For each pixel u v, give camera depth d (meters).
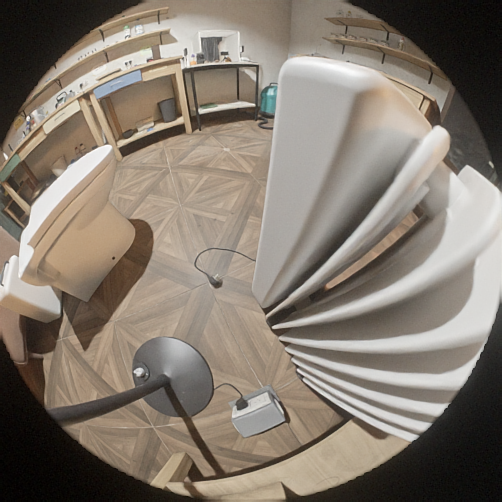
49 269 0.326
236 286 0.600
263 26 0.796
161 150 1.238
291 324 0.247
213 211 0.801
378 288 0.085
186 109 1.181
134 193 0.908
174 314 0.535
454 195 0.050
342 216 0.114
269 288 0.301
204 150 1.173
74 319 0.456
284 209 0.145
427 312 0.056
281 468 0.113
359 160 0.065
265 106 1.581
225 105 1.417
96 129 0.837
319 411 0.327
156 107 1.345
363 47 0.483
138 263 0.642
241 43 0.994
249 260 0.659
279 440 0.270
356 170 0.071
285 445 0.252
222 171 0.993
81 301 0.512
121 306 0.531
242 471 0.174
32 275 0.212
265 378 0.419
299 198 0.118
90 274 0.512
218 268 0.639
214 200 0.844
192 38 0.739
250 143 1.236
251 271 0.633
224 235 0.724
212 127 1.504
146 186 0.940
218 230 0.738
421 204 0.086
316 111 0.065
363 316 0.154
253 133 1.376
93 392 0.287
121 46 0.477
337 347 0.130
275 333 0.506
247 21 0.704
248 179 0.943
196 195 0.868
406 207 0.080
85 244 0.459
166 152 1.202
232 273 0.628
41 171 0.854
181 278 0.613
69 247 0.390
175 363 0.414
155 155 1.190
